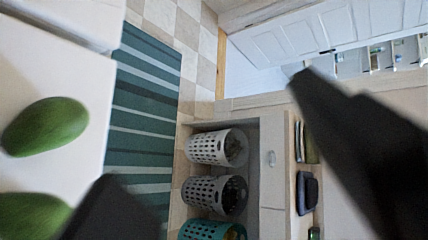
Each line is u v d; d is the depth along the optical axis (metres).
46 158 0.272
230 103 2.086
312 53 2.618
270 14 2.144
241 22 2.299
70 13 0.306
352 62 3.787
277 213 1.216
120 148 1.376
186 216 1.792
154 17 1.681
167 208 1.635
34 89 0.268
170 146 1.704
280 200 1.220
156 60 1.657
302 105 0.054
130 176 1.416
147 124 1.550
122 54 1.435
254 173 1.845
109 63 0.346
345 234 1.407
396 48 3.468
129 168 1.414
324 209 1.500
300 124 1.322
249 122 1.601
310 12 2.038
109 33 0.350
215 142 1.612
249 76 2.885
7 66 0.250
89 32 0.327
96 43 0.348
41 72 0.275
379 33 2.207
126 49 1.462
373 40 2.301
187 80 1.924
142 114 1.523
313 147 1.376
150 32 1.639
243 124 1.686
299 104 0.058
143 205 0.082
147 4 1.636
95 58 0.329
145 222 0.079
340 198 1.458
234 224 1.730
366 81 1.475
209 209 1.606
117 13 0.364
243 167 1.867
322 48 2.511
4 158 0.242
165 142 1.667
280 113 1.310
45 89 0.277
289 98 1.766
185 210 1.788
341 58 3.740
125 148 1.403
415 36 3.344
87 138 0.312
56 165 0.280
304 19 2.138
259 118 1.457
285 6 2.040
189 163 1.866
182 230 1.696
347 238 1.398
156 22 1.693
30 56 0.267
